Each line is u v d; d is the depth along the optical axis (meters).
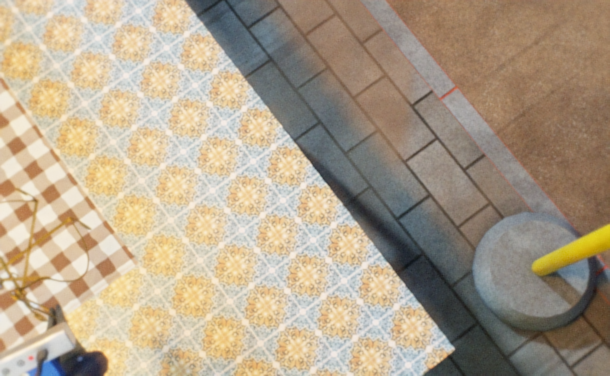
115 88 1.445
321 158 2.209
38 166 1.418
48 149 1.424
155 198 1.406
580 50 2.259
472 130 2.219
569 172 2.194
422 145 2.213
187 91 1.442
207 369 1.349
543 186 2.187
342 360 1.349
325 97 2.243
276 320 1.363
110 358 1.354
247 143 1.423
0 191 1.410
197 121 1.431
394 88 2.245
